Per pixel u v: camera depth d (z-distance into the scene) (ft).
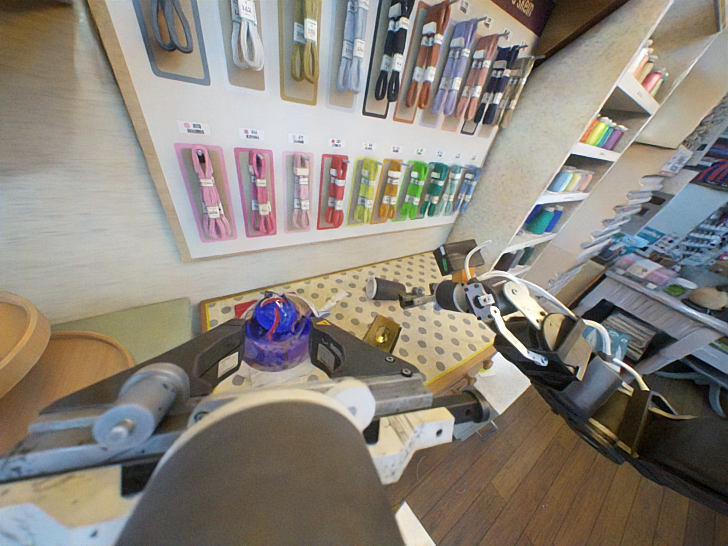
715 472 0.583
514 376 3.354
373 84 1.369
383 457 0.218
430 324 1.901
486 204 2.518
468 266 1.130
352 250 2.245
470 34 1.381
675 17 2.126
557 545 2.948
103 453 0.190
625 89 1.727
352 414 0.218
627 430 0.852
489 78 1.776
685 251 5.148
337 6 1.081
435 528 2.883
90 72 0.883
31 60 0.807
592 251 3.706
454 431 3.608
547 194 2.336
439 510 3.023
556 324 0.911
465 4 1.365
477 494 3.222
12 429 0.844
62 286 1.236
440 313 2.032
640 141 2.652
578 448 3.955
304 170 1.377
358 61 1.141
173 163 1.116
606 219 3.151
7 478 0.172
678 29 2.124
